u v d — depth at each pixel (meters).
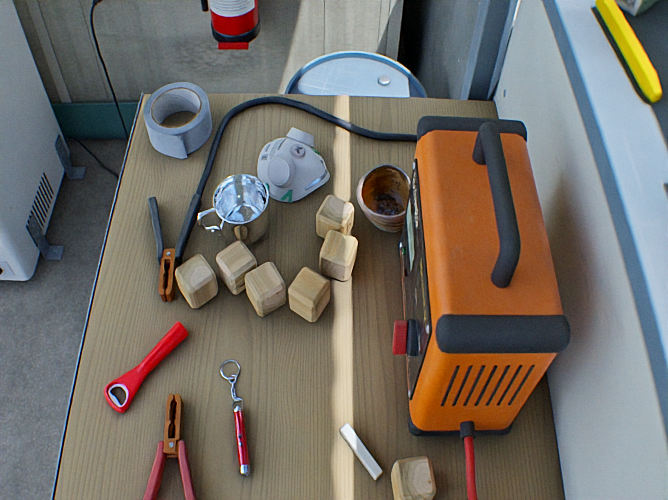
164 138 0.925
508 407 0.652
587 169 0.654
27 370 1.715
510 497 0.690
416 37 2.168
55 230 1.984
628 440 0.540
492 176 0.570
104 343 0.782
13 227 1.701
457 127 0.668
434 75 1.800
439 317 0.555
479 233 0.595
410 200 0.724
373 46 1.921
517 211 0.610
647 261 0.283
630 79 0.355
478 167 0.640
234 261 0.800
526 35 0.859
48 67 1.959
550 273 0.574
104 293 0.821
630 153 0.321
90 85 2.028
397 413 0.744
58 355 1.746
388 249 0.871
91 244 1.958
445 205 0.612
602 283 0.613
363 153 0.966
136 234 0.874
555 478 0.702
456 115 1.018
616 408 0.570
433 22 1.812
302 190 0.904
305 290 0.780
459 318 0.543
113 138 2.208
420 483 0.654
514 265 0.536
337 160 0.957
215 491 0.688
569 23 0.382
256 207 0.894
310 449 0.718
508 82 0.955
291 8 1.813
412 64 2.274
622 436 0.553
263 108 1.014
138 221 0.886
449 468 0.709
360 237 0.881
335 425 0.734
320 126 0.995
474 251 0.583
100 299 0.816
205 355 0.778
